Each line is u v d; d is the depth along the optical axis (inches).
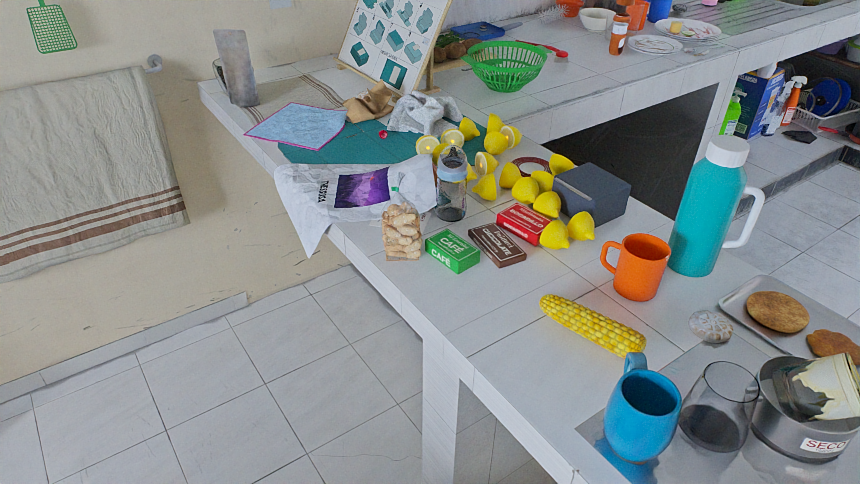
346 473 69.72
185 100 71.30
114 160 65.90
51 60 61.30
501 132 58.89
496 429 50.04
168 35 66.60
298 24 74.75
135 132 65.50
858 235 111.11
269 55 74.58
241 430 74.13
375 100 63.56
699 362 36.82
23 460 70.17
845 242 109.22
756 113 129.56
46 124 60.11
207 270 85.16
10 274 65.45
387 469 70.26
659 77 76.62
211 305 88.26
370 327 89.04
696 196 40.10
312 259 95.74
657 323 39.53
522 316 39.79
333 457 71.38
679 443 32.10
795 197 121.51
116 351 82.74
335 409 76.98
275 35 73.74
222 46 61.76
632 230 48.11
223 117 65.97
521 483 59.76
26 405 76.44
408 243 43.18
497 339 38.04
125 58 65.23
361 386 80.08
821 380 30.63
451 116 63.11
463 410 44.98
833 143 133.03
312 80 71.99
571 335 38.47
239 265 87.98
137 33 64.69
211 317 89.37
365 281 97.49
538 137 68.40
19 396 77.55
